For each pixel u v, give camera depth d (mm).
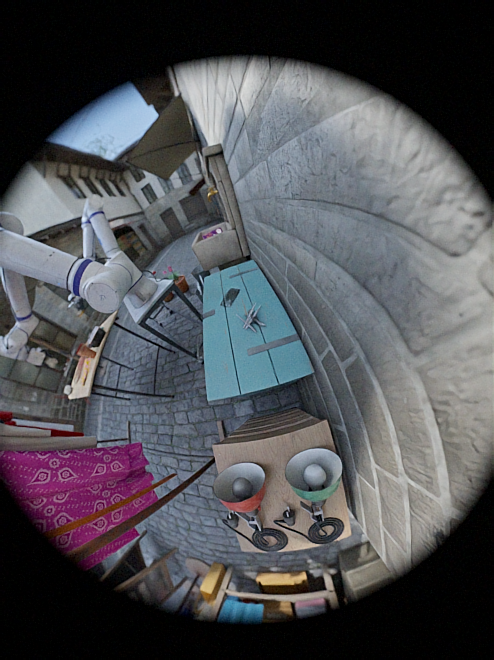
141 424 888
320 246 177
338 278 173
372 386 144
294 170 100
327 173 63
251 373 438
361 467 143
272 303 570
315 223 153
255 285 666
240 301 629
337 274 172
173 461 670
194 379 1010
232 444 290
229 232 760
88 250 360
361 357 170
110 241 439
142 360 1315
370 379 149
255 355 467
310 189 109
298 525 109
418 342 59
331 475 155
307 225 176
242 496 151
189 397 939
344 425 246
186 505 440
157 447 747
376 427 125
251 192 308
